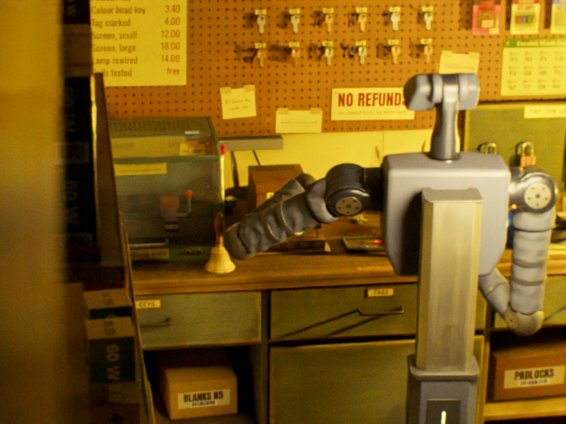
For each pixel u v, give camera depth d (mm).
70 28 1949
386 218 3373
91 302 2178
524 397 4343
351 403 4112
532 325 3542
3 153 139
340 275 3962
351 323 4025
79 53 1819
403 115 4464
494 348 4344
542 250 3480
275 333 4003
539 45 4448
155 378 4451
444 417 3412
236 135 4414
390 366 4089
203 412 4216
